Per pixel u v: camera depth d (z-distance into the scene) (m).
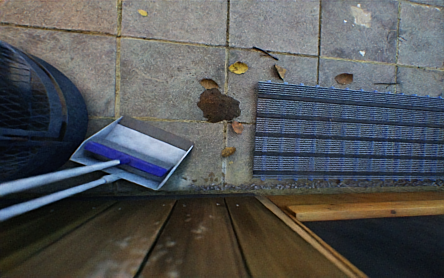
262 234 0.259
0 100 0.331
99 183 0.337
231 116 0.499
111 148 0.396
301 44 0.534
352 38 0.560
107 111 0.456
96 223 0.285
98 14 0.449
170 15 0.476
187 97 0.486
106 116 0.458
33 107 0.431
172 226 0.280
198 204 0.387
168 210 0.347
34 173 0.390
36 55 0.430
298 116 0.512
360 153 0.546
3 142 0.282
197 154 0.494
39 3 0.429
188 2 0.482
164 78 0.476
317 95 0.521
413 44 0.596
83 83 0.446
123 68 0.461
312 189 0.562
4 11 0.419
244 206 0.379
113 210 0.342
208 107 0.476
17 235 0.244
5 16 0.420
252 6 0.509
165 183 0.480
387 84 0.584
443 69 0.617
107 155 0.389
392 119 0.589
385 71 0.582
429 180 0.617
